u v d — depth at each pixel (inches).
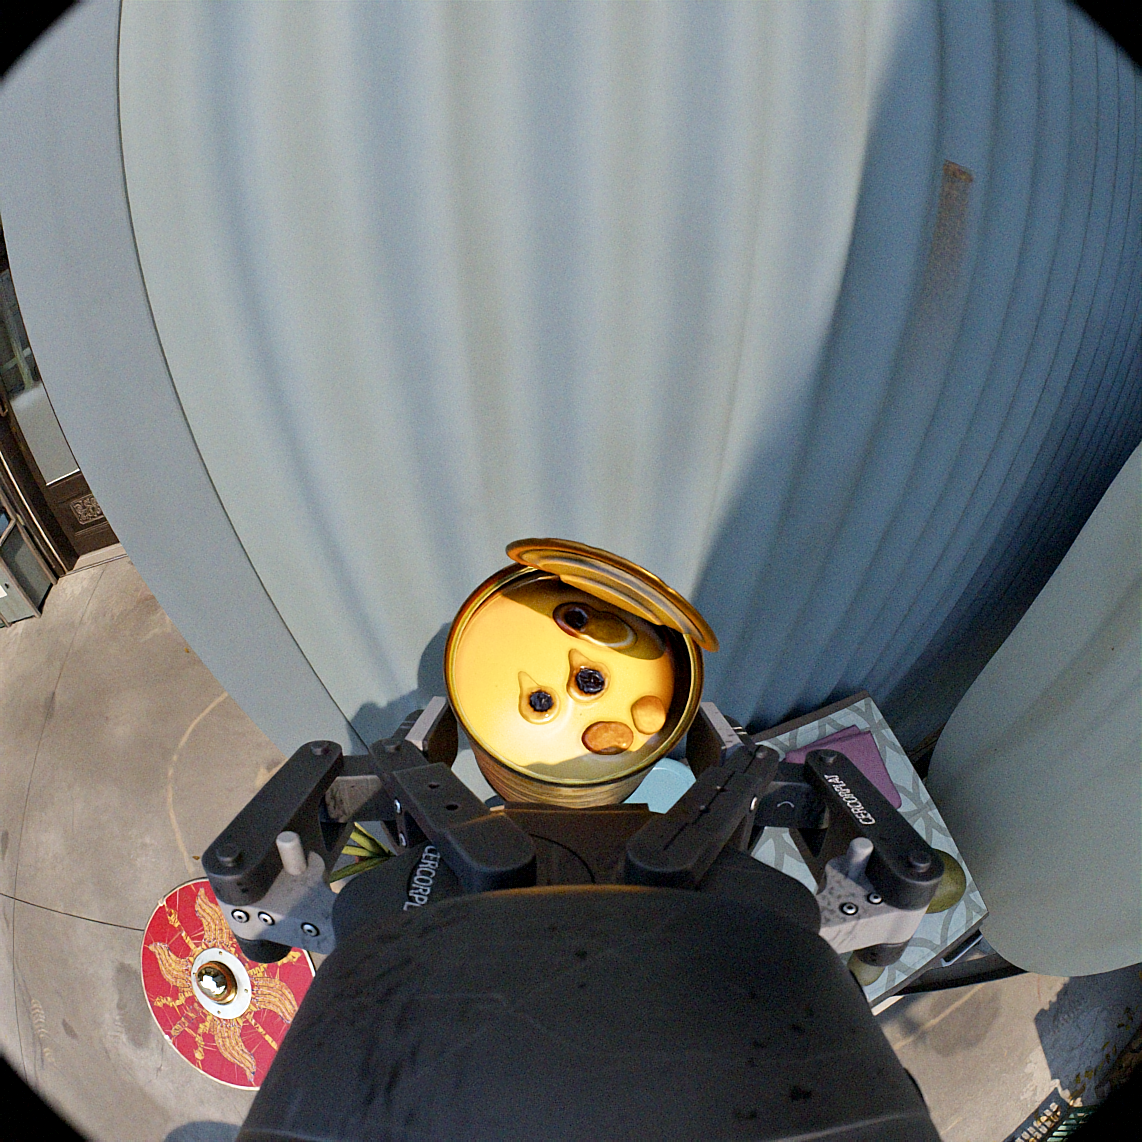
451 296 7.02
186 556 8.33
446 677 5.96
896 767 19.50
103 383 5.49
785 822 4.46
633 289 8.12
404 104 4.71
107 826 39.24
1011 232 7.78
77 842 35.96
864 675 22.91
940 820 17.13
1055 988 22.23
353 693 13.35
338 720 13.29
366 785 4.39
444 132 5.17
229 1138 15.05
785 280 8.56
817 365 9.62
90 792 41.89
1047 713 14.68
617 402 9.40
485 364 8.27
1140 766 9.04
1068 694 13.53
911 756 50.31
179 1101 16.20
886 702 29.67
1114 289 9.85
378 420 8.68
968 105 5.33
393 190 5.77
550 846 3.34
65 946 24.42
